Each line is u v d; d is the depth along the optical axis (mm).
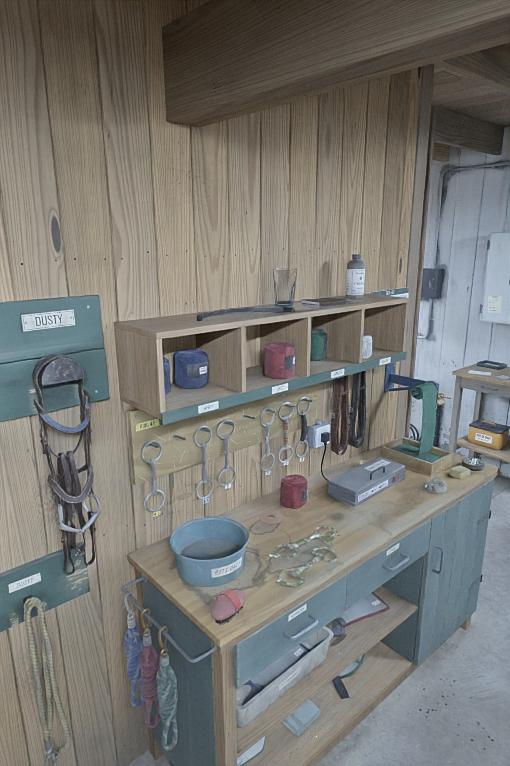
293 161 1799
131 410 1568
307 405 2090
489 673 2267
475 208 3862
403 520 1868
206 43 1272
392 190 2195
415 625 2122
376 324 2147
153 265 1526
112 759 1821
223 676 1385
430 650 2228
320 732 1871
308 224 1910
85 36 1274
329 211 1970
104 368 1468
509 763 1879
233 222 1685
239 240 1716
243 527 1639
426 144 2282
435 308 4259
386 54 929
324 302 1811
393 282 2337
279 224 1817
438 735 1986
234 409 1832
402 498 2025
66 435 1457
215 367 1624
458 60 1742
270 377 1707
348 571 1651
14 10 1165
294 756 1785
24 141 1233
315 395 2110
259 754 1793
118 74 1345
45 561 1472
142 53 1374
